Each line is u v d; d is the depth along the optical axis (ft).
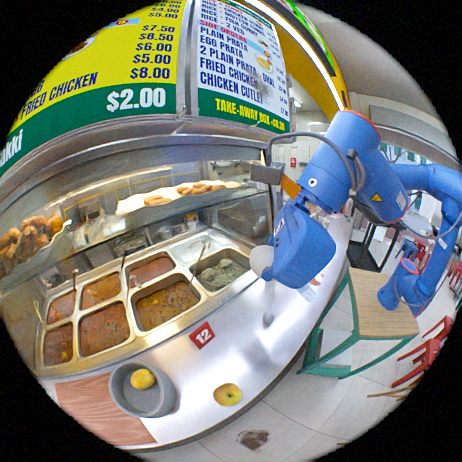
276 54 0.731
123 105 0.397
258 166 0.560
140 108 0.465
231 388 0.643
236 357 1.031
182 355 1.036
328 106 3.157
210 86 0.628
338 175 0.422
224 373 0.885
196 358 1.019
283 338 1.156
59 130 0.210
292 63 1.428
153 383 0.680
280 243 0.622
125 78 0.305
